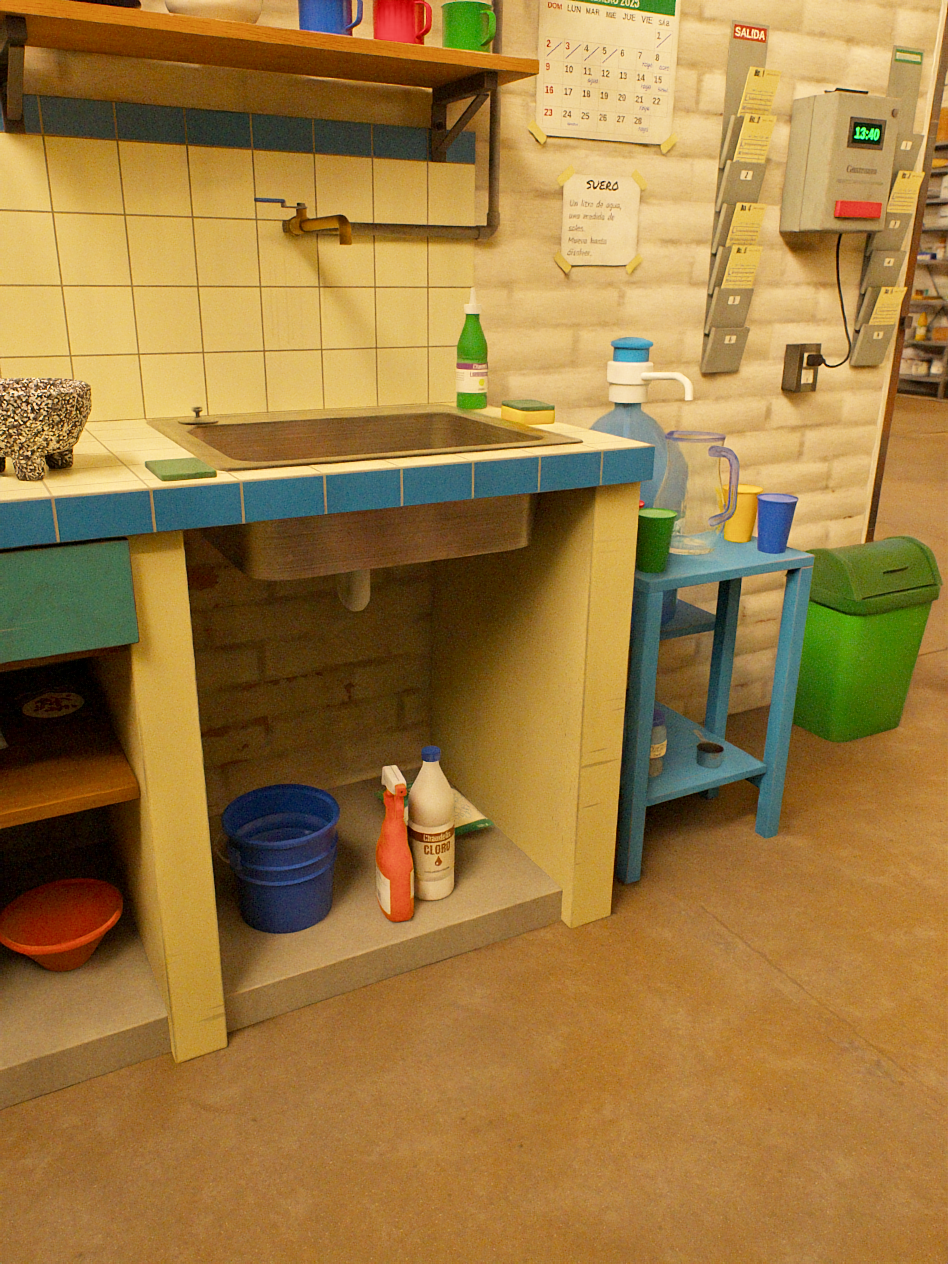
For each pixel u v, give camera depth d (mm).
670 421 2293
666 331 2214
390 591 2082
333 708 2109
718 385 2326
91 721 1570
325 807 1753
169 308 1698
